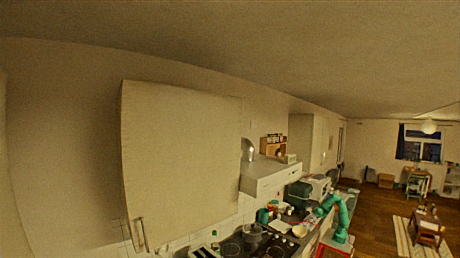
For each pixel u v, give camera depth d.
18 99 0.403
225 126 0.799
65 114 0.558
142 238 0.536
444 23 0.246
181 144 0.644
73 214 0.578
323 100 2.104
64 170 0.560
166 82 0.897
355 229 2.329
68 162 0.574
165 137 0.596
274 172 0.928
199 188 0.716
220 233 1.261
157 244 0.578
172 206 0.626
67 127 0.568
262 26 0.547
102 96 0.670
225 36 0.639
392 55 0.561
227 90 1.223
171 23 0.527
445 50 0.359
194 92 0.668
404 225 2.055
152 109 0.554
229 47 0.747
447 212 1.915
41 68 0.459
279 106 1.757
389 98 1.436
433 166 3.017
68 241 0.543
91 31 0.491
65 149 0.564
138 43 0.660
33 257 0.252
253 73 1.159
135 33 0.569
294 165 1.095
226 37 0.647
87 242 0.610
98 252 0.644
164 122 0.589
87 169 0.636
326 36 0.552
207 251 0.926
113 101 0.709
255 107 1.465
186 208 0.673
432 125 2.156
